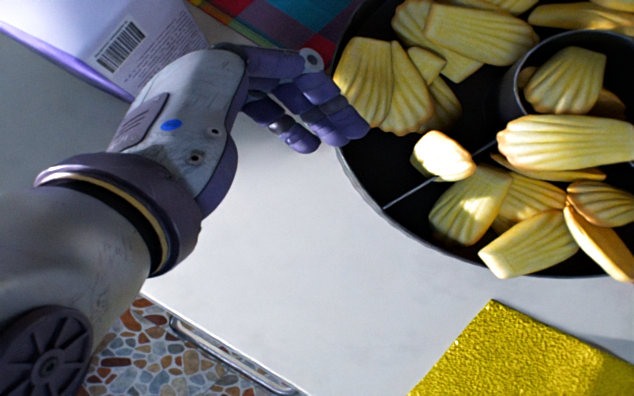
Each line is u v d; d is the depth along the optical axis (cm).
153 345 147.4
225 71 36.0
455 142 49.2
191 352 147.3
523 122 48.5
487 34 55.2
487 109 57.8
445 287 59.9
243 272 60.0
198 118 33.4
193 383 147.1
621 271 51.5
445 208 56.2
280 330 59.8
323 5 60.5
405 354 59.7
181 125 32.9
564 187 58.8
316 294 59.9
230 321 59.9
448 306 59.8
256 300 59.9
